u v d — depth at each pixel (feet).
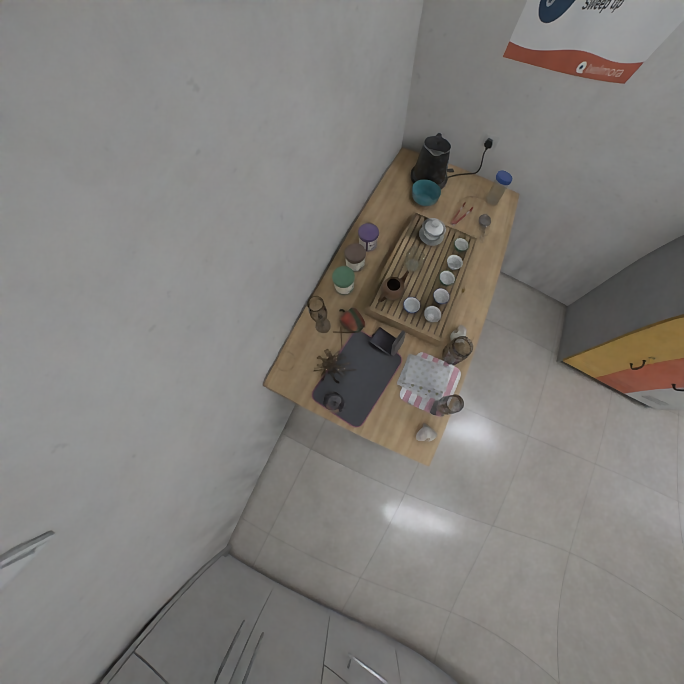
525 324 6.140
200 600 3.133
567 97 2.756
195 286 1.705
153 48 0.817
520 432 5.451
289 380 3.475
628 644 4.267
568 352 5.501
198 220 1.477
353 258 3.628
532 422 5.502
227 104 1.205
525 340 6.030
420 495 5.145
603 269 4.724
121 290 1.156
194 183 1.311
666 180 3.003
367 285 3.834
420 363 3.463
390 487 5.204
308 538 4.899
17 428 0.905
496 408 5.613
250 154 1.596
